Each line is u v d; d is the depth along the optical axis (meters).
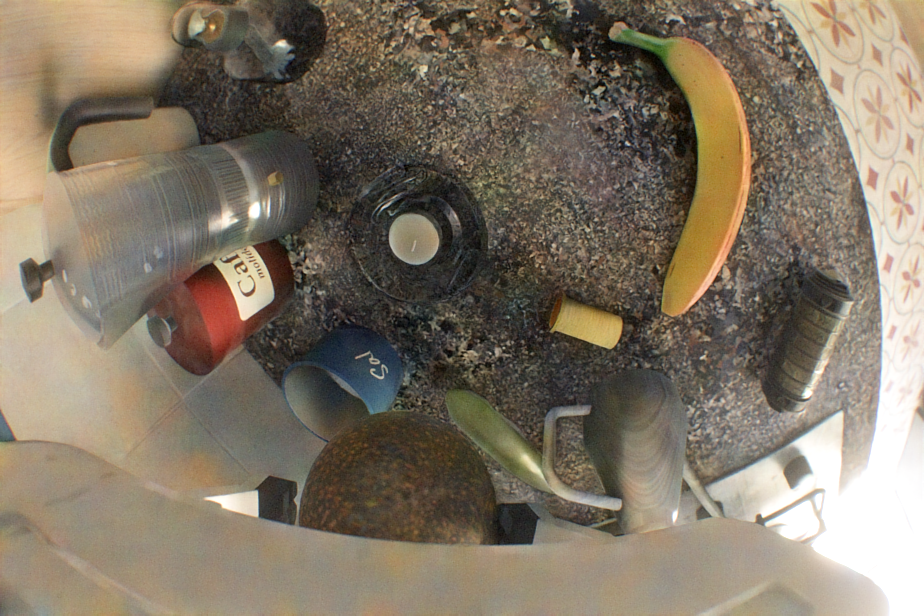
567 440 0.323
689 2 0.138
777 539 0.053
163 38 0.203
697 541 0.063
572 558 0.061
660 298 0.241
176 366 0.308
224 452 0.309
